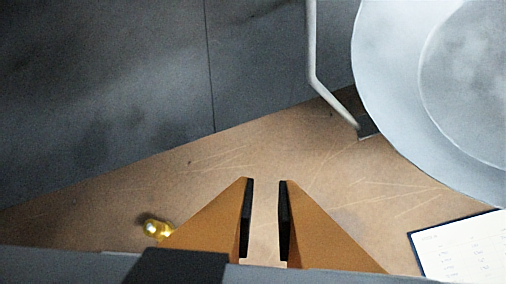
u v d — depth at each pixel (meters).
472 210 0.534
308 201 0.112
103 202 0.815
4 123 2.631
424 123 0.357
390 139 0.314
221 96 1.947
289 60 1.867
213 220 0.093
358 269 0.072
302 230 0.090
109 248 0.759
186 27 2.277
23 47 2.953
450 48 0.393
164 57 2.246
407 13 0.397
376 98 0.342
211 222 0.092
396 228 0.564
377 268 0.073
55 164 2.244
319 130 0.680
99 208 0.812
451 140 0.355
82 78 2.484
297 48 1.878
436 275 0.513
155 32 2.376
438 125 0.365
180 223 0.717
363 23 0.374
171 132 1.983
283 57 1.890
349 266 0.073
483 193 0.273
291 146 0.689
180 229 0.086
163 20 2.393
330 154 0.653
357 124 0.390
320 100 0.704
